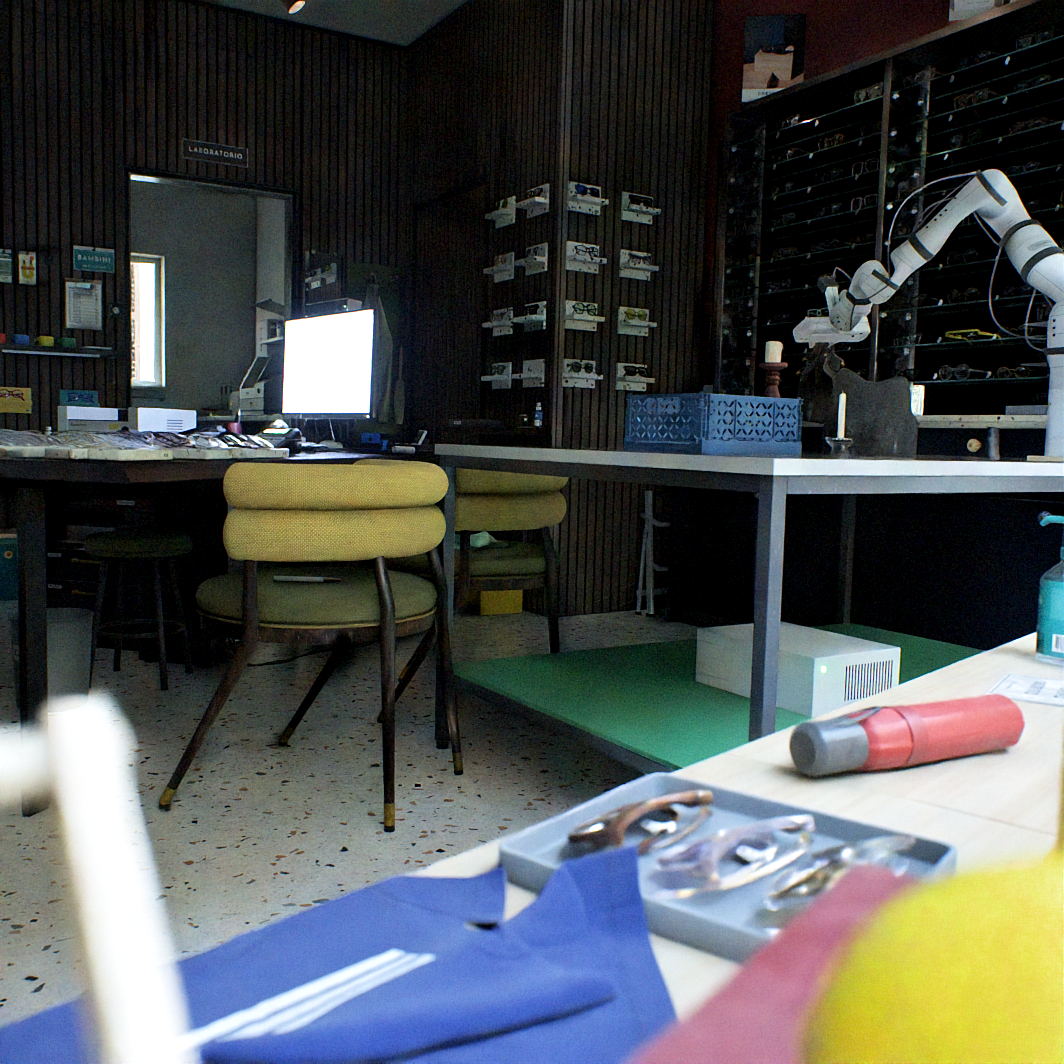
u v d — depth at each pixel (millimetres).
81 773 124
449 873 661
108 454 2134
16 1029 472
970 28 3601
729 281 4721
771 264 4715
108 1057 111
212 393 8900
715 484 1844
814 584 4019
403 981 503
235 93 5562
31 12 5058
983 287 3789
